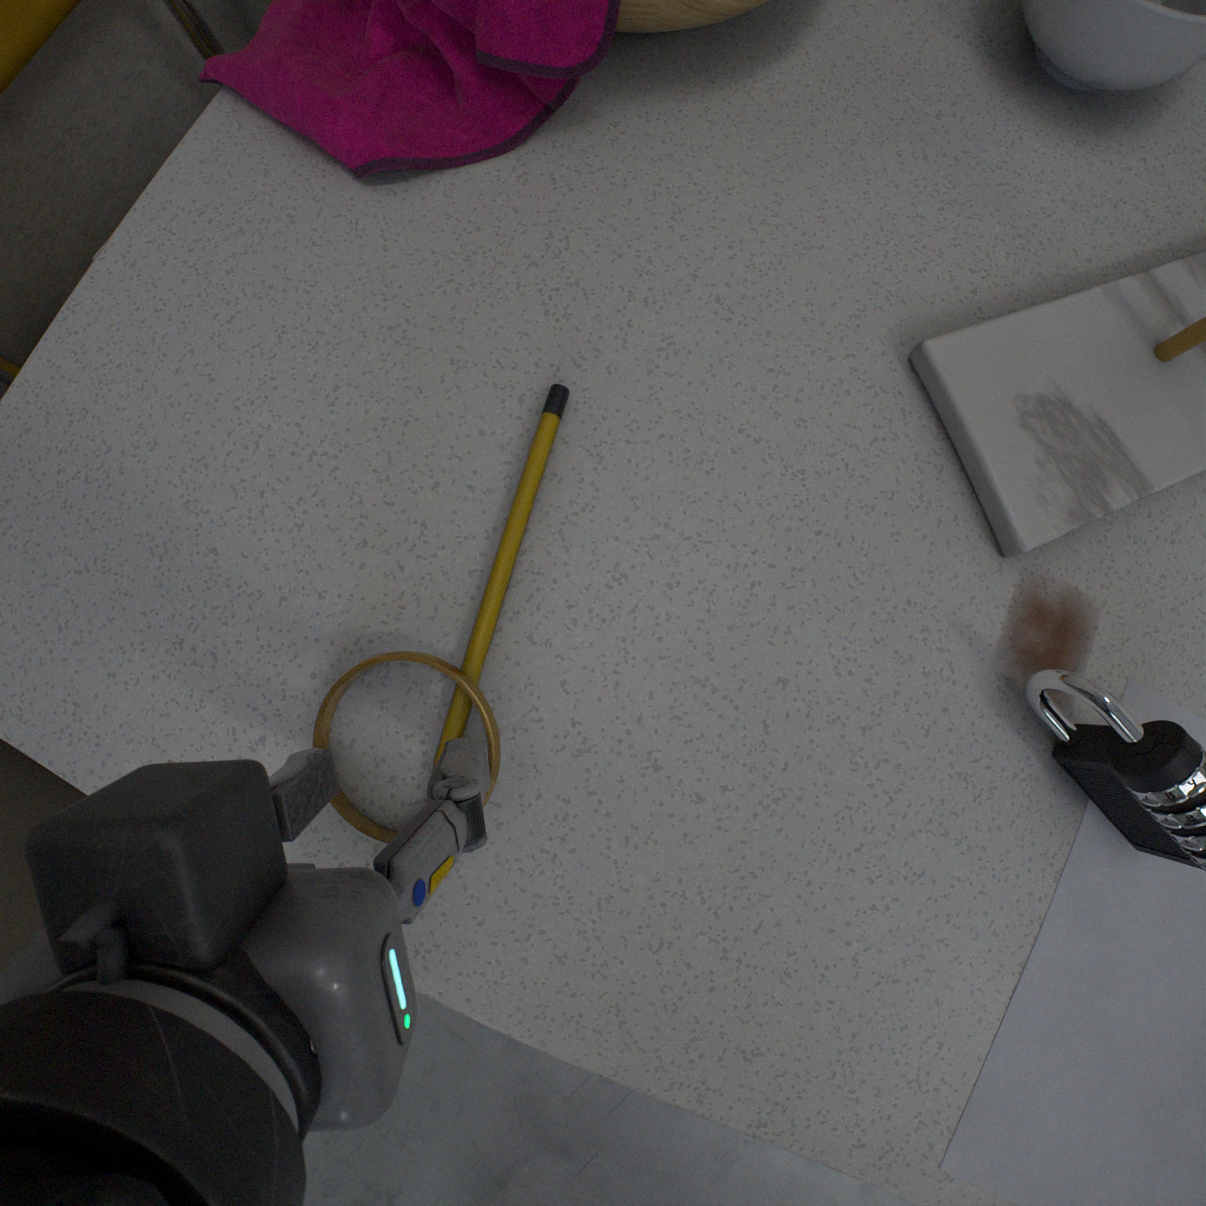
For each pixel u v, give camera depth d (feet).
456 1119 0.915
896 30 0.874
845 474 0.758
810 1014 0.665
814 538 0.745
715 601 0.731
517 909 0.676
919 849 0.695
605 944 0.673
